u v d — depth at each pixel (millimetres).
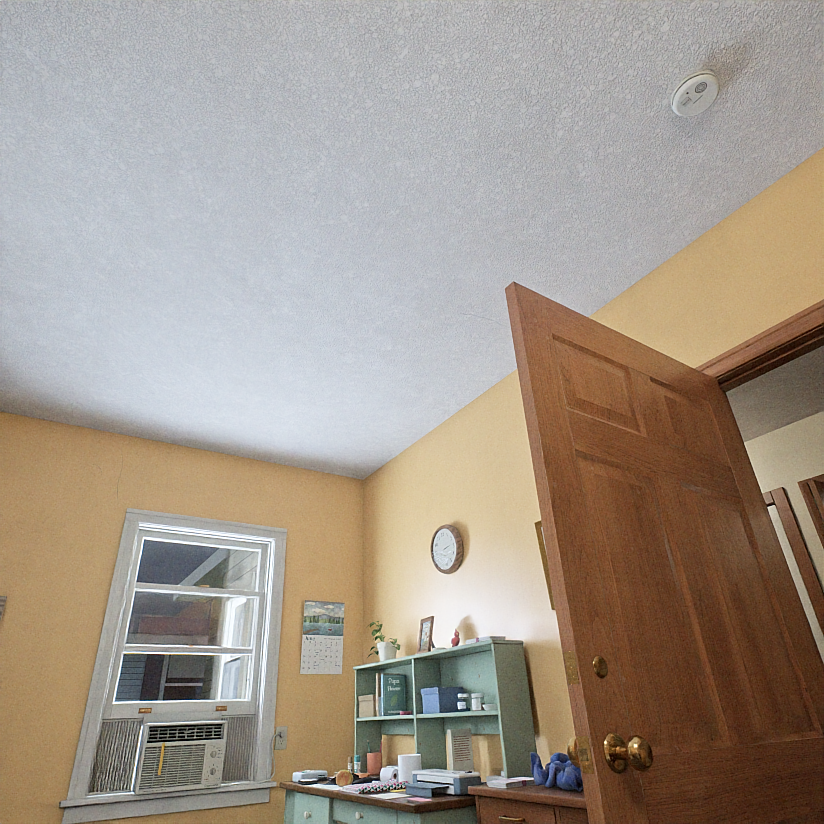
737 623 1399
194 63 1542
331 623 3616
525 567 2583
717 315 2039
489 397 3112
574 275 2347
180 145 1757
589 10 1462
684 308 2165
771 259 1914
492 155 1830
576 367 1484
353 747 3381
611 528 1275
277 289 2355
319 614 3597
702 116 1736
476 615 2799
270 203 1965
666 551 1359
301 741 3244
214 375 2912
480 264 2269
